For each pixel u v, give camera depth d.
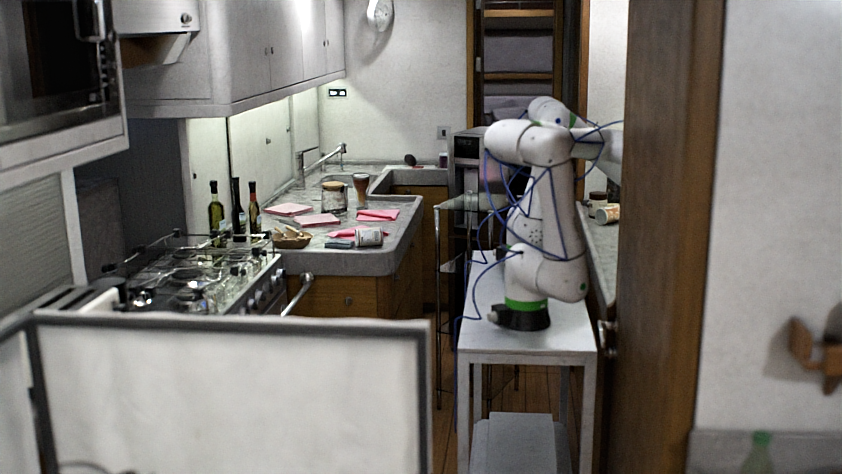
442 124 5.345
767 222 1.548
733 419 1.660
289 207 4.157
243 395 1.687
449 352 4.725
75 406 1.746
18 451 1.700
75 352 1.703
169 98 3.185
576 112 4.390
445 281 5.275
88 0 2.141
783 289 1.578
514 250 2.538
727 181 1.537
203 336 1.657
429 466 1.688
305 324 1.599
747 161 1.523
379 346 1.630
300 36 4.204
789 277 1.571
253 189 3.496
